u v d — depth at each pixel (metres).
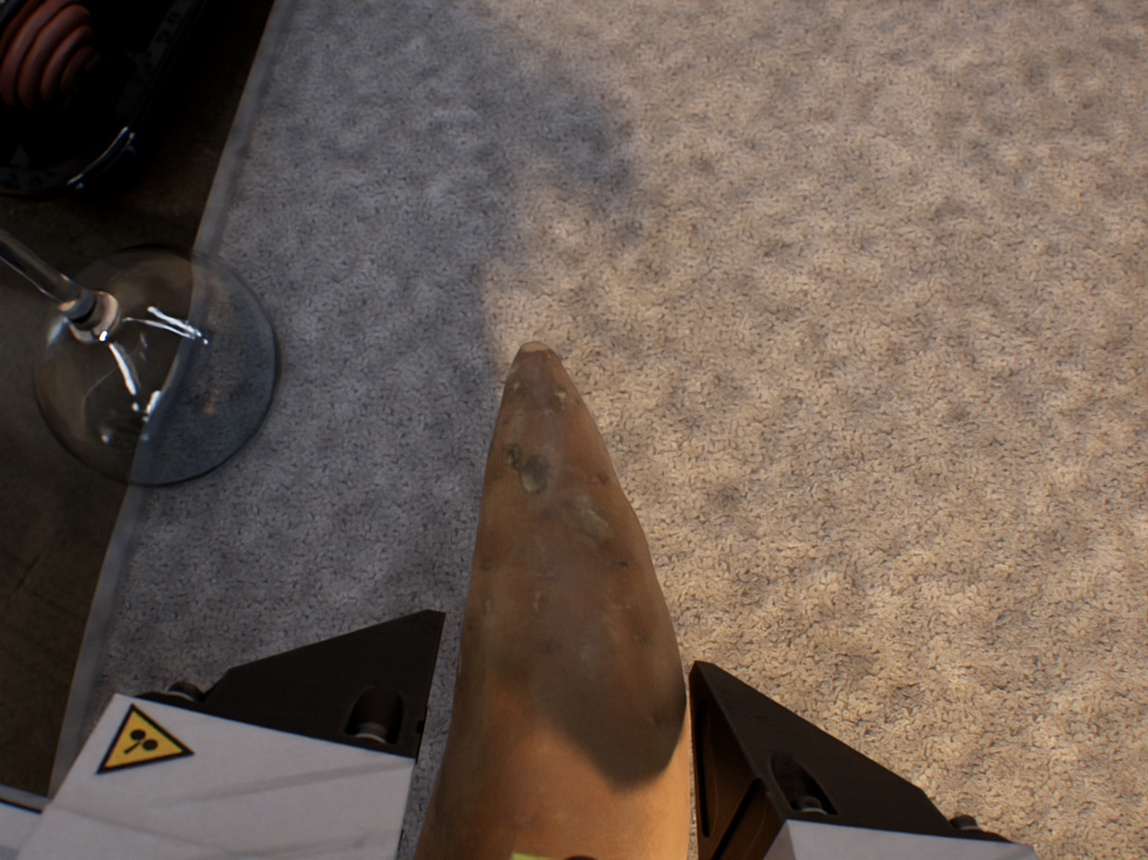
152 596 0.271
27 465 0.294
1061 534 0.252
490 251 0.299
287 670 0.140
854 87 0.308
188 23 0.288
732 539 0.261
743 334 0.281
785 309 0.283
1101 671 0.238
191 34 0.312
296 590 0.268
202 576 0.272
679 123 0.309
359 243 0.305
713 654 0.251
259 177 0.318
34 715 0.266
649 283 0.290
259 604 0.268
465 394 0.283
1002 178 0.291
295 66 0.333
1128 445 0.258
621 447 0.273
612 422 0.276
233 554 0.273
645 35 0.323
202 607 0.269
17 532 0.287
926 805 0.138
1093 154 0.291
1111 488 0.255
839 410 0.271
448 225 0.304
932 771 0.235
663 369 0.280
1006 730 0.236
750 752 0.147
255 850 0.100
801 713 0.244
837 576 0.255
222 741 0.113
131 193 0.326
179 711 0.116
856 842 0.121
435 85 0.324
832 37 0.316
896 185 0.294
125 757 0.107
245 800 0.106
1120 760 0.230
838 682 0.245
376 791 0.112
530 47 0.325
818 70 0.311
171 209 0.322
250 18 0.349
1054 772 0.231
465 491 0.273
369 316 0.295
